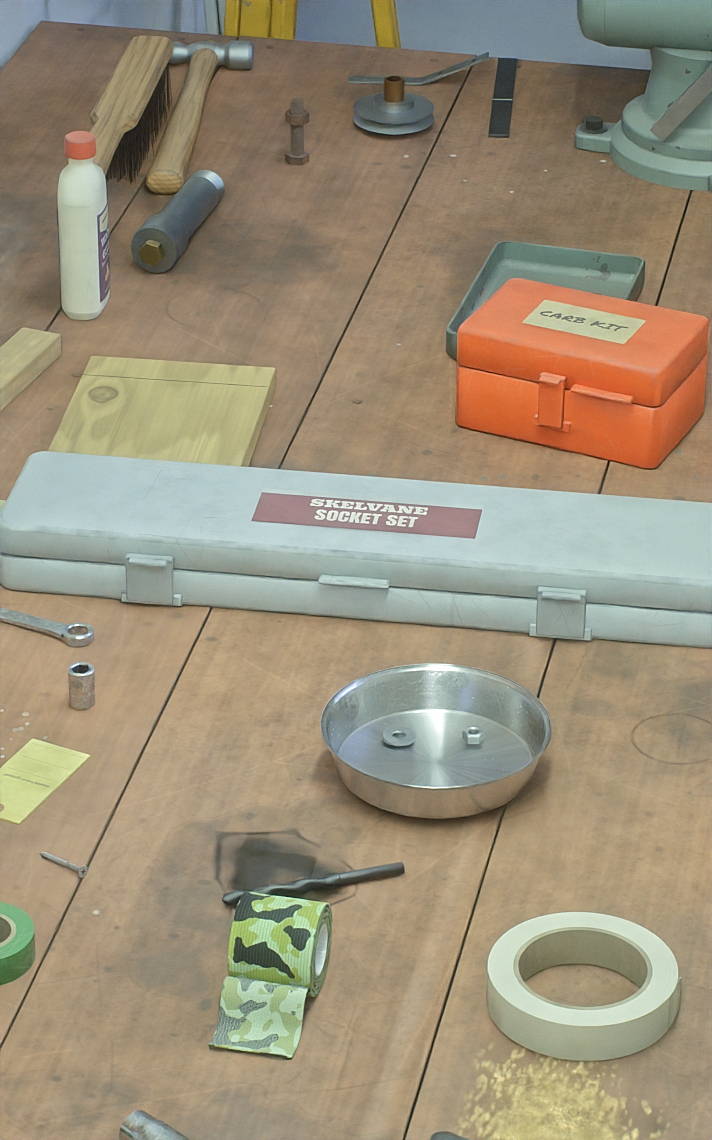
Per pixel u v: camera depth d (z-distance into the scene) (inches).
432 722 89.34
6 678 92.01
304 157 122.49
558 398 102.37
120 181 121.22
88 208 109.29
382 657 93.08
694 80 120.38
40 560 95.36
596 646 93.65
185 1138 73.87
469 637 94.03
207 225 117.96
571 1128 75.61
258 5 142.40
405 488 97.01
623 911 82.84
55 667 92.52
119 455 101.67
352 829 85.84
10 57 132.90
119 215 118.65
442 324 111.24
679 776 88.04
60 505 96.01
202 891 83.46
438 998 79.77
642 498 96.58
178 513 95.65
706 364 104.76
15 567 95.59
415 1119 75.91
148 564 94.23
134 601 95.35
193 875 84.05
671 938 81.89
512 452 103.52
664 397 101.62
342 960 81.04
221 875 84.05
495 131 125.12
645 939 80.10
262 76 130.02
